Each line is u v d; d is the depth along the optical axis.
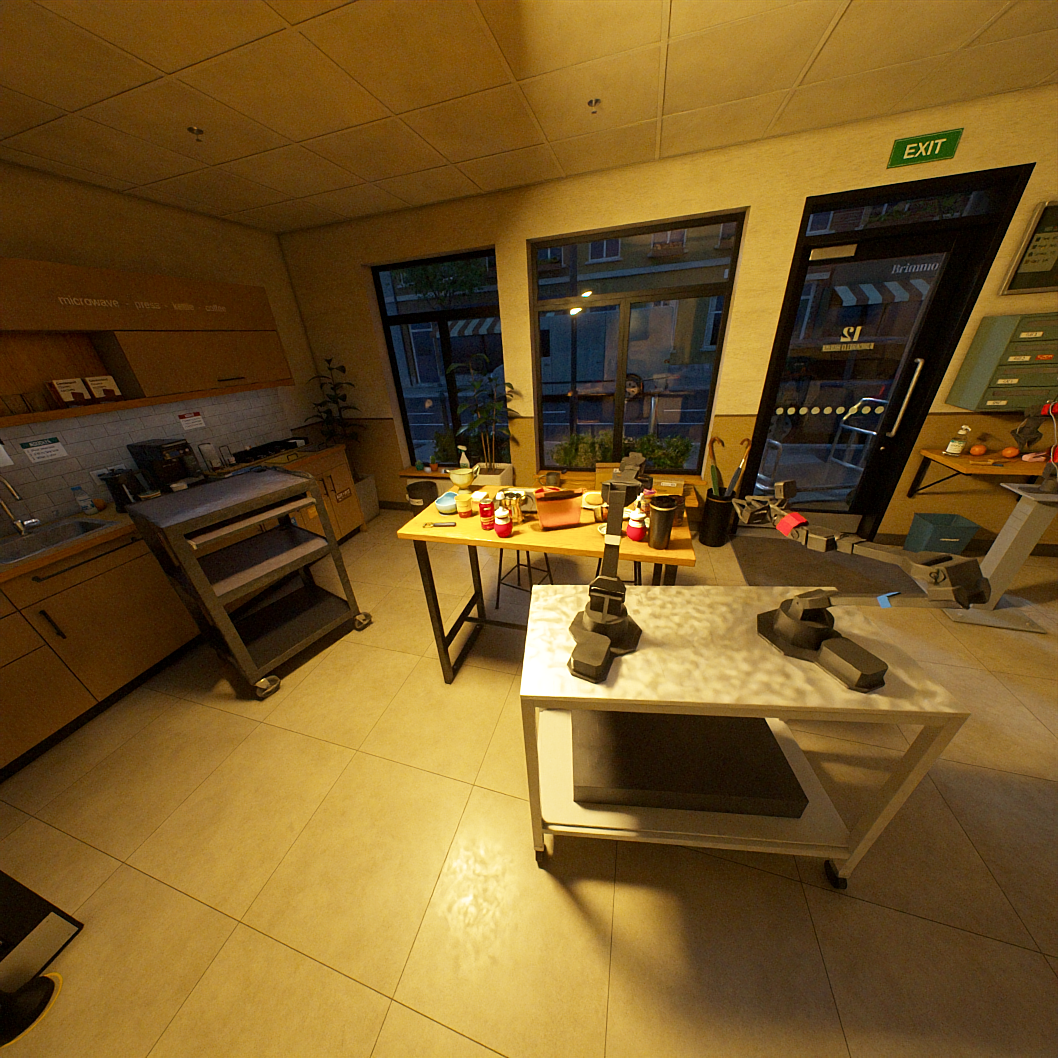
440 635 1.875
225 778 1.661
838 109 1.941
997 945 1.085
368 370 3.609
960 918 1.137
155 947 1.192
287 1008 1.063
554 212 2.638
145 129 1.703
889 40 1.477
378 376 3.608
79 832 1.503
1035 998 0.998
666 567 1.340
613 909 1.204
